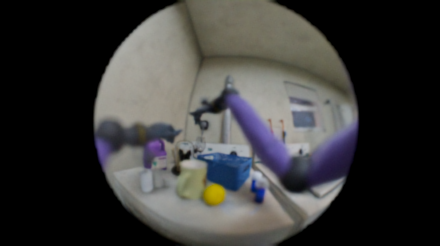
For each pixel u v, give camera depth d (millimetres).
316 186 60
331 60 542
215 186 191
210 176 328
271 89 1026
